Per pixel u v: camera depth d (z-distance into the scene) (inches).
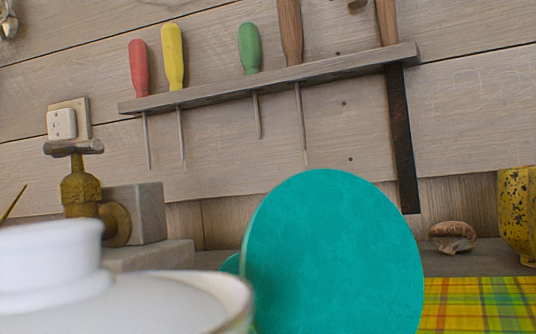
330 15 24.29
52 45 32.04
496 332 9.91
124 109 26.73
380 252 9.12
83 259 4.13
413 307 9.04
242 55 24.16
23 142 33.10
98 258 4.37
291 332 7.78
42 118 32.41
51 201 32.03
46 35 32.26
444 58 22.13
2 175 33.94
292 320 7.85
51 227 3.97
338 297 8.38
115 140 29.85
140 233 15.55
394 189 23.72
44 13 32.34
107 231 15.19
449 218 22.69
